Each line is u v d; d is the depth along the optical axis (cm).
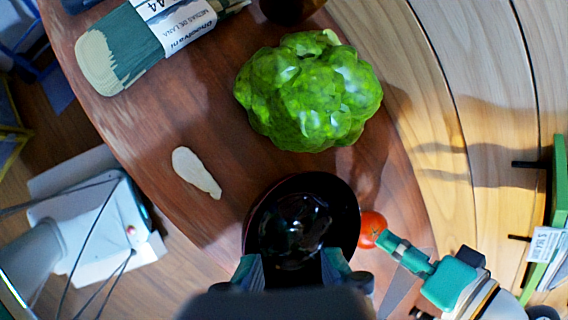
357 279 9.1
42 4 12.4
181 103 24.0
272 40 28.7
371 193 38.1
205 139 25.5
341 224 29.0
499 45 15.9
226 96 26.4
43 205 50.2
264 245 27.1
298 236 29.6
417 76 29.4
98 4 17.3
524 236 25.5
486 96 21.8
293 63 17.4
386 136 39.5
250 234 25.5
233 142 27.0
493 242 34.0
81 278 60.6
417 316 48.6
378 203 39.1
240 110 27.2
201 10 20.4
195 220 25.1
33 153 60.4
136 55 18.1
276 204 27.8
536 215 21.5
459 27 19.0
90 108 18.9
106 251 63.0
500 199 28.1
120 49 17.1
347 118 19.5
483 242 36.9
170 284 93.7
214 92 25.7
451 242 47.0
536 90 14.5
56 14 14.3
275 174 29.6
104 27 15.8
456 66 23.1
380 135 38.7
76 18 16.1
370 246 31.9
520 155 21.1
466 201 35.9
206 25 21.6
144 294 87.0
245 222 21.2
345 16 31.1
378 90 17.8
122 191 66.9
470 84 23.0
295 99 18.0
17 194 54.5
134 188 74.1
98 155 67.0
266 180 29.1
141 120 22.0
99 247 61.7
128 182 68.9
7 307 5.5
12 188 52.7
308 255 29.2
